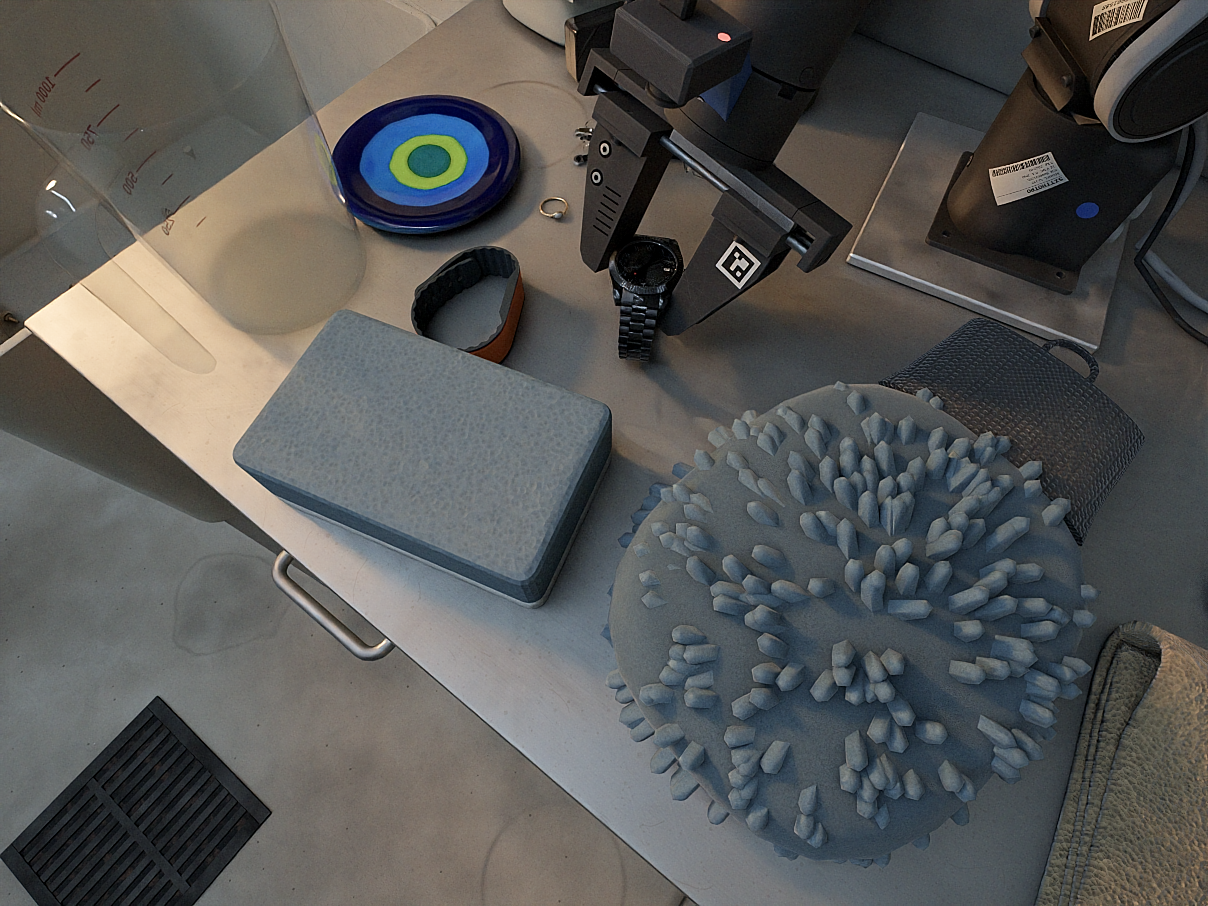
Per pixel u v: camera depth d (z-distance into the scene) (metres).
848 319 0.396
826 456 0.291
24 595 1.224
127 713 1.135
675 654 0.258
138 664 1.170
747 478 0.292
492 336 0.359
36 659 1.174
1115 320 0.396
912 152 0.447
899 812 0.239
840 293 0.405
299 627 1.199
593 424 0.306
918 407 0.312
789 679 0.248
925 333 0.392
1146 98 0.294
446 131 0.457
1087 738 0.291
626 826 0.280
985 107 0.480
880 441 0.301
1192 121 0.311
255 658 1.175
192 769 1.094
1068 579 0.276
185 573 1.243
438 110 0.461
